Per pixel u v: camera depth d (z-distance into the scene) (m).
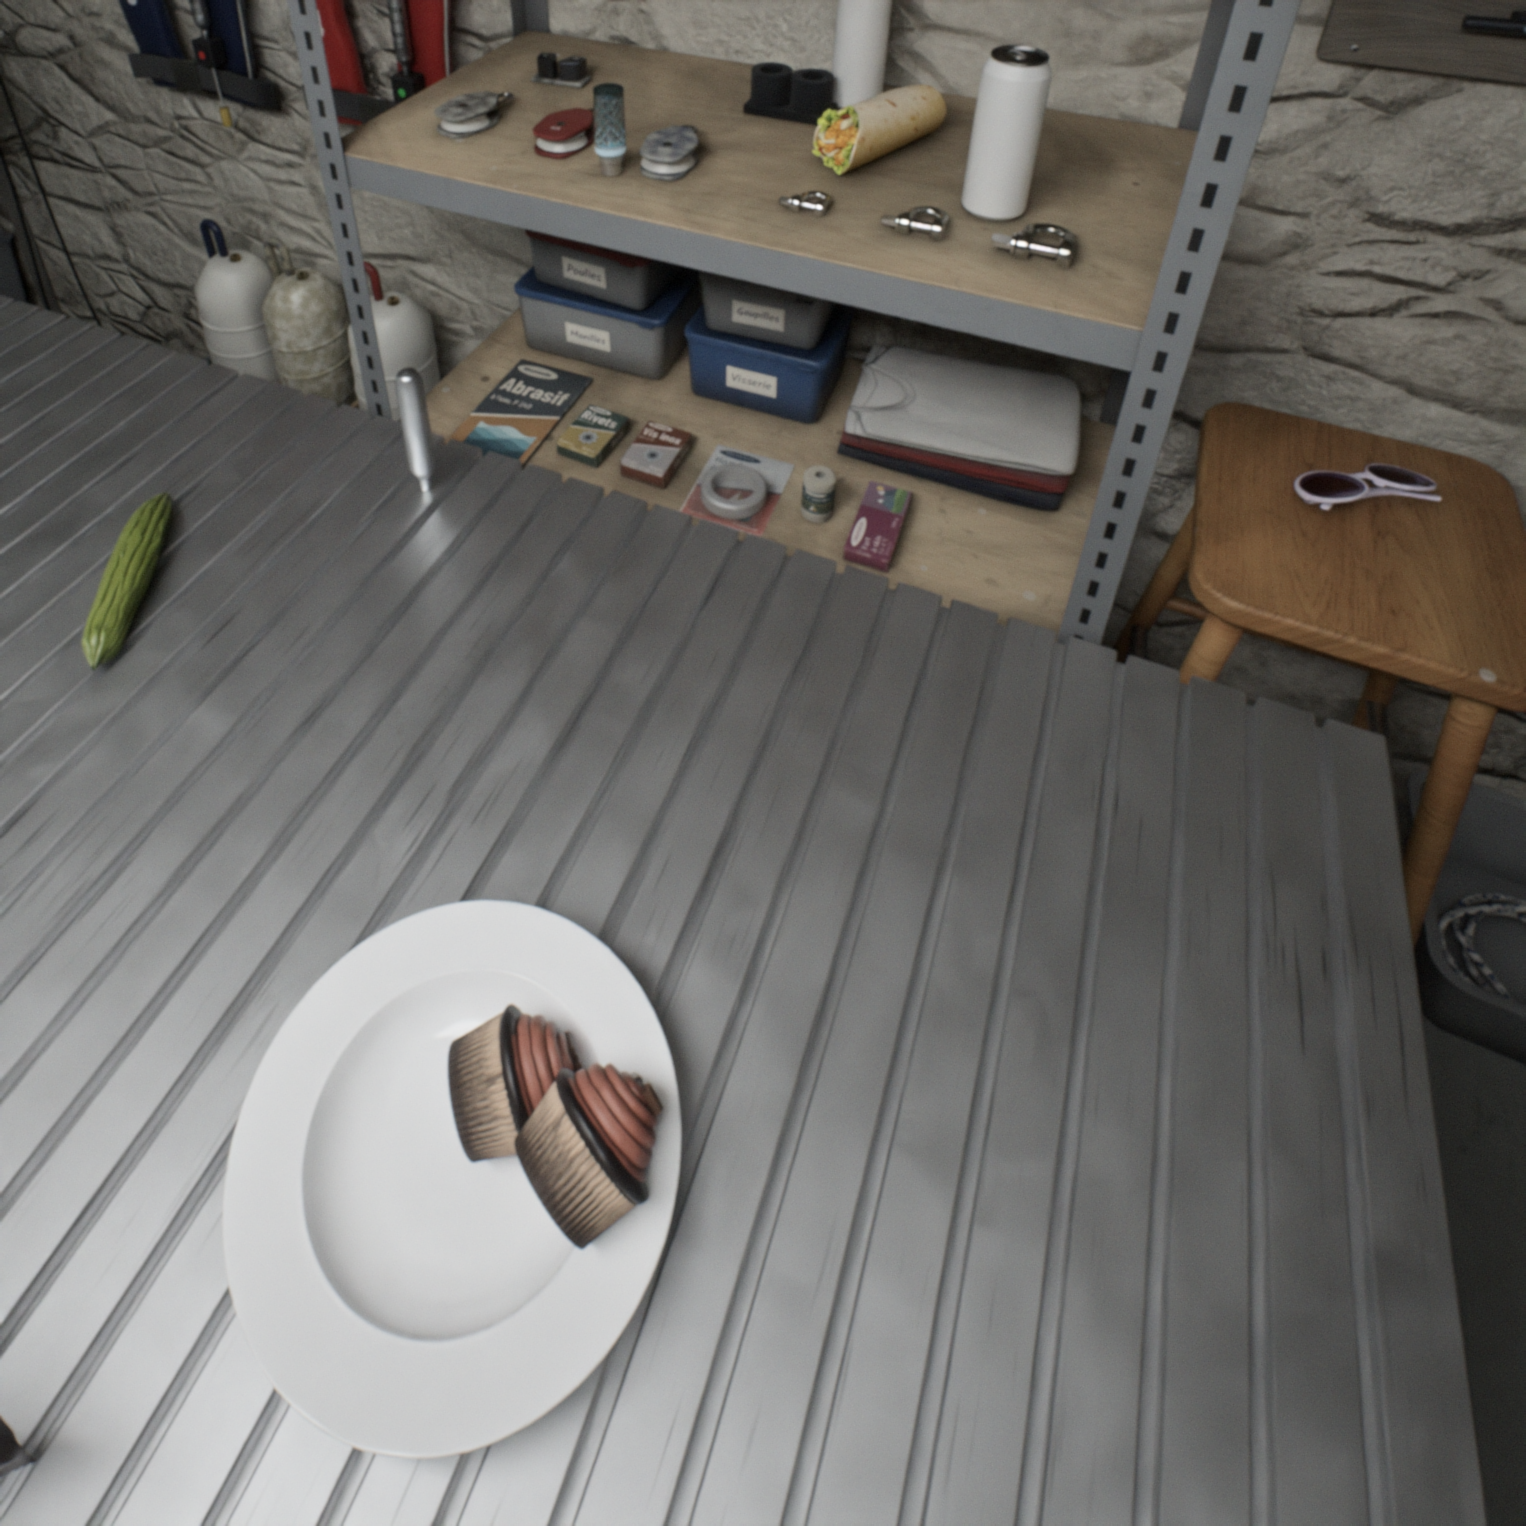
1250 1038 0.617
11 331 1.240
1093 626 1.030
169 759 0.767
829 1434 0.478
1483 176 1.095
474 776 0.765
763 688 0.809
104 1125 0.580
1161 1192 0.558
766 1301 0.515
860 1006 0.624
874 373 1.429
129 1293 0.524
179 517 0.976
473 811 0.730
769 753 0.765
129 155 2.105
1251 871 0.698
